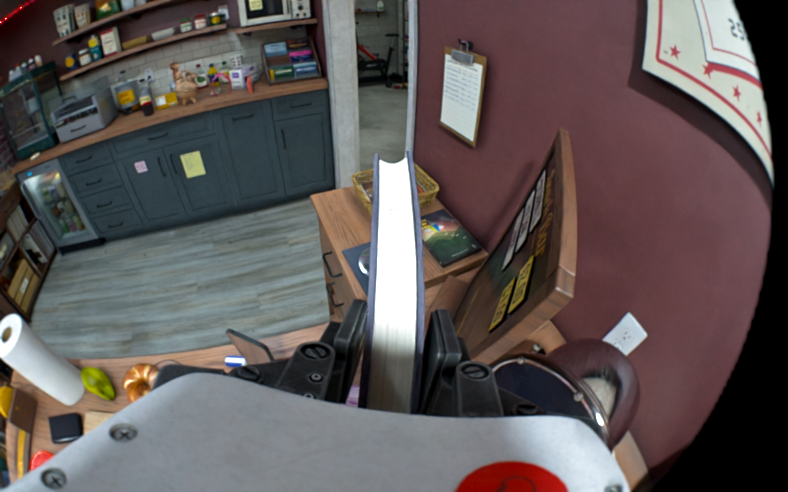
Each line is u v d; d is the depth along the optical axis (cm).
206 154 188.0
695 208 17.8
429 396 8.0
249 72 191.3
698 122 15.6
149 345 130.2
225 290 164.8
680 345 16.5
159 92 206.3
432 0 70.4
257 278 172.1
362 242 81.3
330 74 177.3
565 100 41.7
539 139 50.7
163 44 188.8
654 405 17.1
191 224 218.2
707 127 13.9
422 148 99.8
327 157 215.5
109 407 39.8
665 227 24.0
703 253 15.6
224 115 178.4
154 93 205.3
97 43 156.6
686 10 10.1
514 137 57.9
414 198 14.6
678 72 15.9
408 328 10.9
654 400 17.7
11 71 122.7
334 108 189.7
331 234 84.9
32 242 158.3
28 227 154.3
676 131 20.2
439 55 76.5
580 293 43.4
